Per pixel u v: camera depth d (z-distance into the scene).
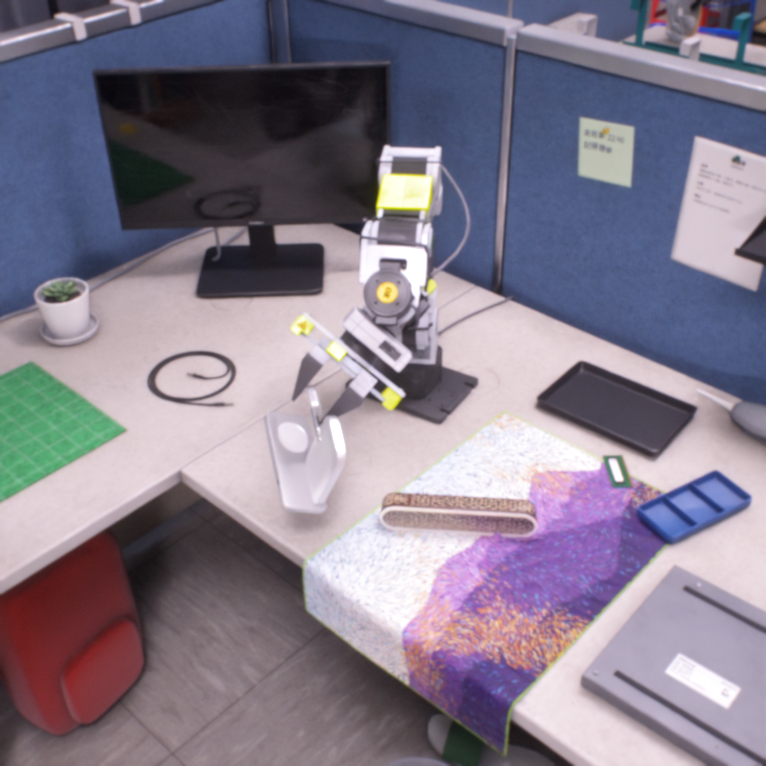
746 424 1.475
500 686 1.137
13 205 1.767
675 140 1.517
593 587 1.258
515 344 1.706
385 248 1.210
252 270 1.909
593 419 1.531
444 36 1.737
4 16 1.968
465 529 1.333
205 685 2.041
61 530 1.363
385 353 1.179
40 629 1.759
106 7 1.783
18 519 1.382
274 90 1.690
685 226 1.570
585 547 1.315
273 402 1.587
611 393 1.584
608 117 1.581
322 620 1.336
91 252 1.930
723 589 1.224
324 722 1.964
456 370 1.647
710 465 1.443
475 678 1.150
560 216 1.736
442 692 1.200
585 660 1.169
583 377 1.621
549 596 1.248
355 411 1.564
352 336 1.230
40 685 1.816
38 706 1.846
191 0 1.869
